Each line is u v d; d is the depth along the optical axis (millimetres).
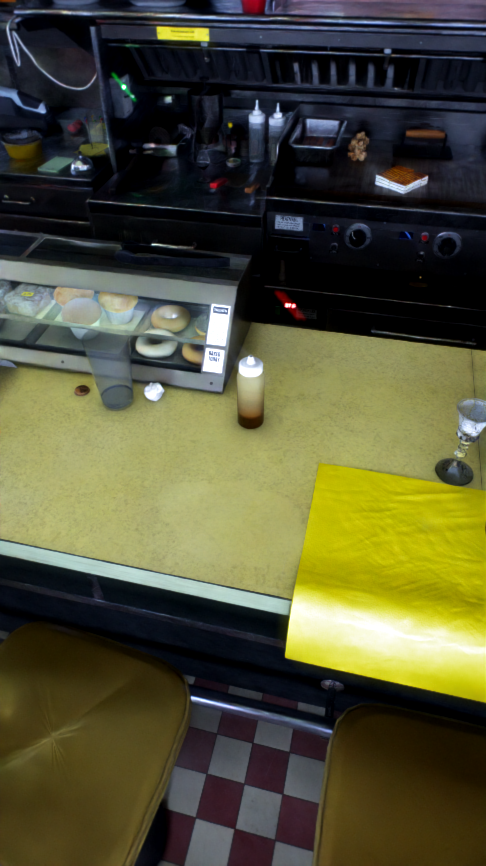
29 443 1067
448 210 1802
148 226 1980
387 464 1019
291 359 1242
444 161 2024
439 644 793
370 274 2015
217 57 2031
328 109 2173
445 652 794
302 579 848
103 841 861
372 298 1965
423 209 1734
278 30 1777
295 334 1310
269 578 857
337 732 975
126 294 1175
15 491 984
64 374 1214
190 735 1582
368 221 1820
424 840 852
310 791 1482
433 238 1808
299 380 1191
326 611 819
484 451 1039
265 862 1377
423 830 861
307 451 1044
